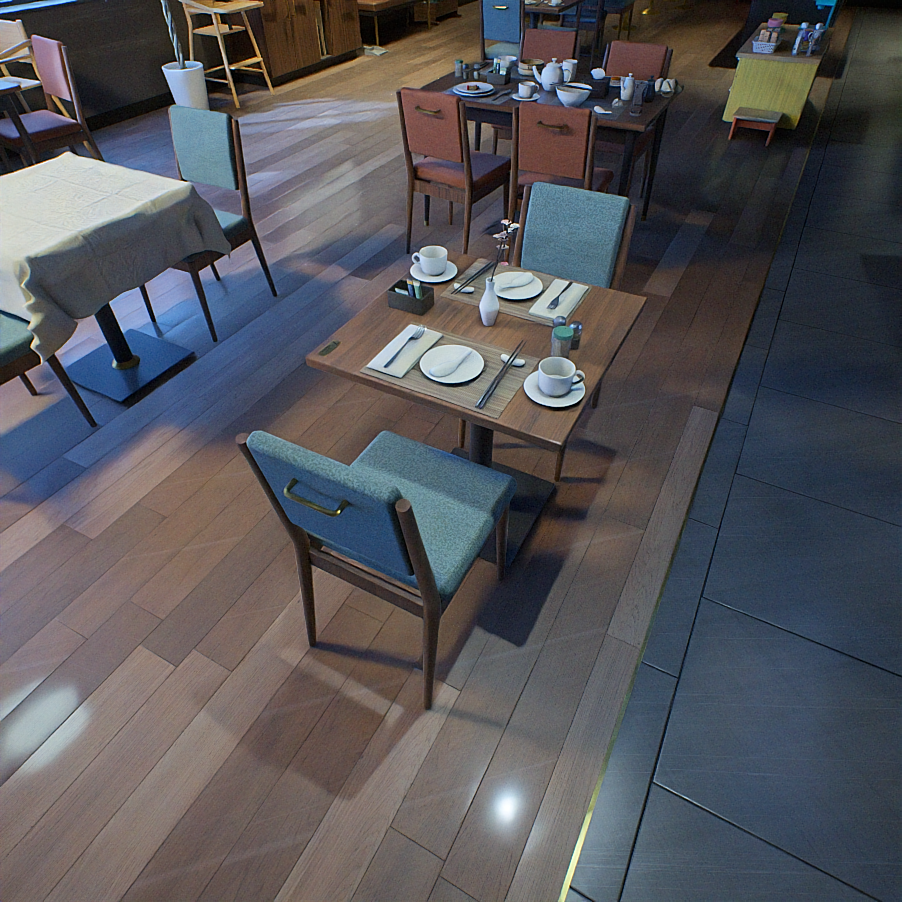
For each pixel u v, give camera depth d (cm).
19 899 136.5
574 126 273.3
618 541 206.1
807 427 247.0
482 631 182.3
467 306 173.2
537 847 142.6
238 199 417.4
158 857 141.8
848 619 184.8
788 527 210.1
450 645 179.1
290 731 161.8
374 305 173.9
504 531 175.6
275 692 169.4
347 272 342.7
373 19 787.5
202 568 199.3
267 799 150.2
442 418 252.3
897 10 888.2
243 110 565.7
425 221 383.9
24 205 225.0
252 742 159.8
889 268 341.4
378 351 157.5
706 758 156.5
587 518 213.3
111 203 226.2
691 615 185.9
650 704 166.4
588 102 316.3
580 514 214.7
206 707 166.6
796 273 338.3
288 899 135.9
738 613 186.2
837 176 439.4
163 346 287.2
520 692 168.9
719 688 169.5
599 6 625.6
